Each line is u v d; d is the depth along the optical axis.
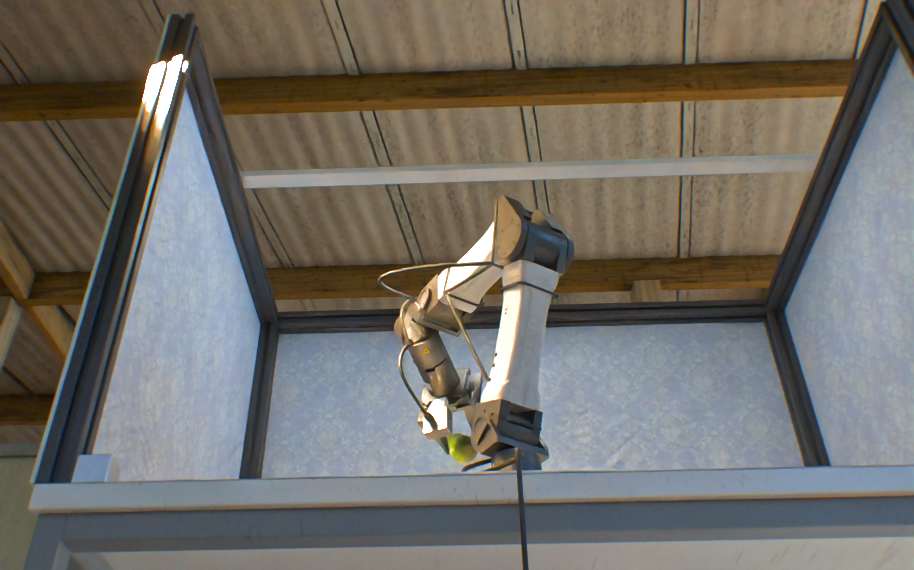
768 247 3.163
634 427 2.030
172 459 1.507
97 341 1.139
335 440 2.039
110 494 1.008
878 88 1.646
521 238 1.230
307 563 1.121
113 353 1.159
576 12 2.377
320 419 2.074
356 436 2.043
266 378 2.101
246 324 2.055
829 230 1.887
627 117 2.671
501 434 1.150
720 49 2.475
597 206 2.982
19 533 2.601
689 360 2.134
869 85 1.652
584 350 2.163
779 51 2.482
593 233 3.096
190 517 0.998
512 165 1.856
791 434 2.004
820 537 0.986
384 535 0.978
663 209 2.994
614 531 0.972
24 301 3.193
